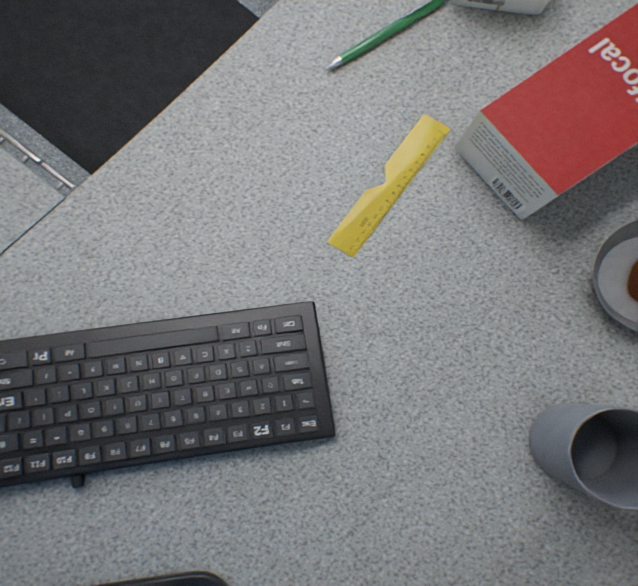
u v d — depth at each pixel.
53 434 0.605
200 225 0.656
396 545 0.619
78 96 1.597
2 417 0.608
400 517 0.622
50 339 0.627
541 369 0.643
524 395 0.639
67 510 0.618
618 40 0.588
